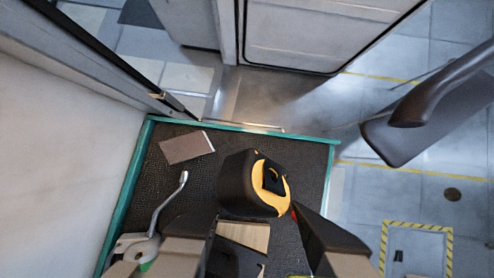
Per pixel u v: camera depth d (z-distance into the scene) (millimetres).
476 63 617
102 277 69
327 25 899
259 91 1392
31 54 119
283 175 151
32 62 134
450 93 961
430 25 1580
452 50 1554
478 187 1369
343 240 82
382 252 1252
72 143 193
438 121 932
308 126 1369
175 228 82
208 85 1374
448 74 616
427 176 1360
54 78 161
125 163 293
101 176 246
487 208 1347
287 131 1353
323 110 1397
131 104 257
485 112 1476
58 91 167
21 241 165
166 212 306
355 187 1315
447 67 658
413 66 1506
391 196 1320
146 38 1408
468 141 1425
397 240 1272
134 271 73
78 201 218
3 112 133
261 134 327
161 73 1369
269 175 120
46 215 183
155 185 312
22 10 128
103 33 1394
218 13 885
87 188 227
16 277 168
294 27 942
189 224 87
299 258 306
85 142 209
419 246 1274
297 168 330
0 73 127
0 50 119
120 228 297
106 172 254
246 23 955
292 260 305
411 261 1255
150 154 319
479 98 969
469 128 1444
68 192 202
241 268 278
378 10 768
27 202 163
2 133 135
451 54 1547
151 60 1379
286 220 315
